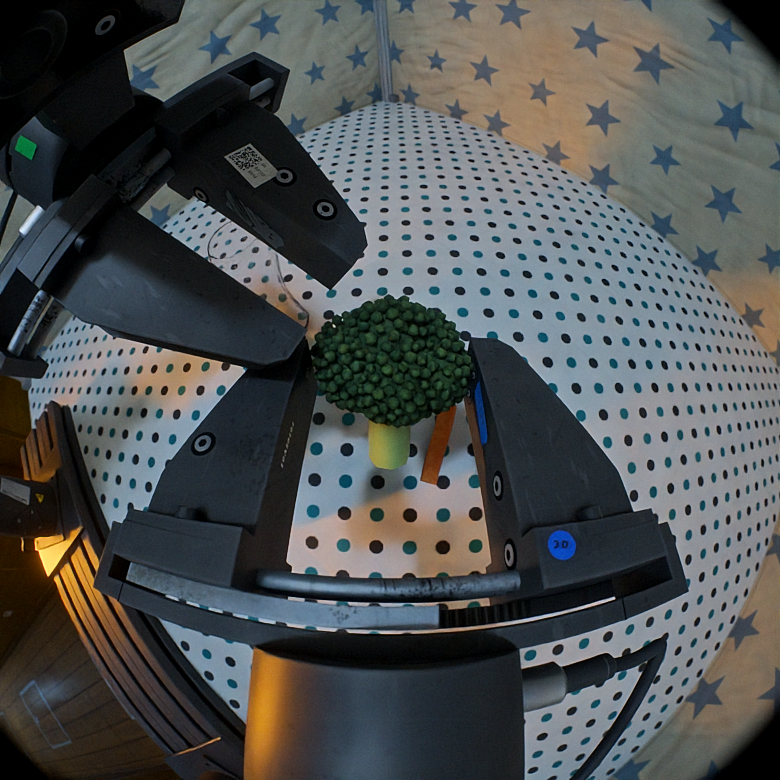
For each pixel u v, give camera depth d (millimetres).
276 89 87
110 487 278
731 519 201
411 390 91
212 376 315
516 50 279
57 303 63
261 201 79
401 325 91
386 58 428
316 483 269
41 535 195
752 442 225
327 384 94
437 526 248
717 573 182
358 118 504
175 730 144
